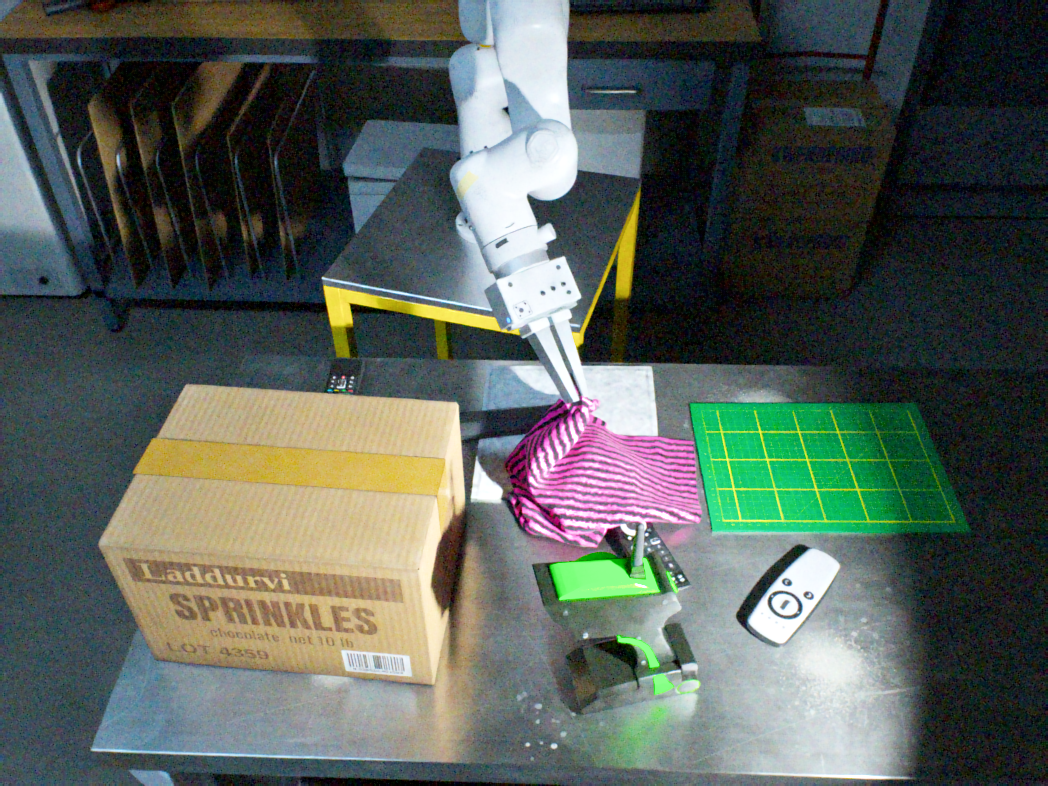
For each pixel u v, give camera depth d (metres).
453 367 1.359
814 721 0.959
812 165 2.643
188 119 2.481
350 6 2.341
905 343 2.804
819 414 1.276
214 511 0.907
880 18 2.667
